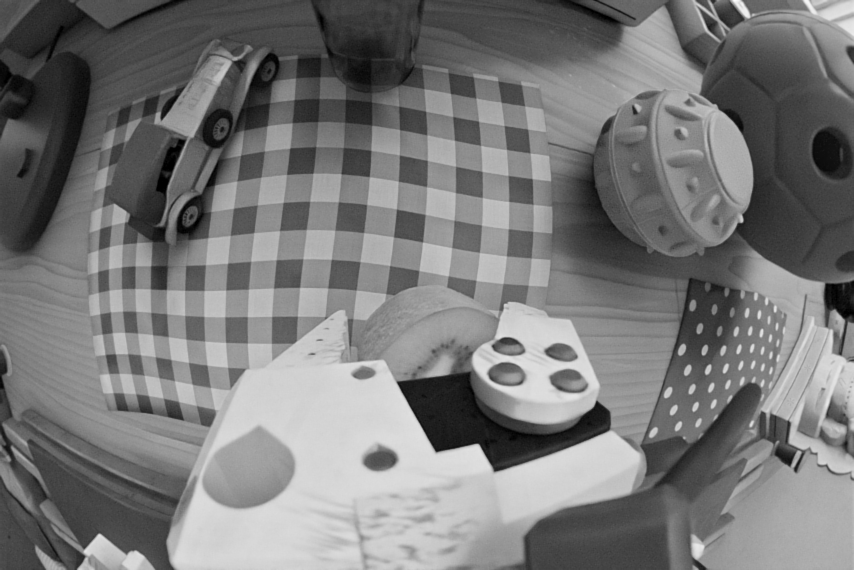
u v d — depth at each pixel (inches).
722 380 6.36
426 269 5.12
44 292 4.18
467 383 2.20
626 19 4.39
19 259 3.85
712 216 3.01
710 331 6.01
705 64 5.21
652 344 5.85
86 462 4.14
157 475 4.88
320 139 4.67
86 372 4.61
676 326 5.89
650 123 3.08
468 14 4.62
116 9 2.73
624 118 3.57
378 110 4.70
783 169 2.37
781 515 11.67
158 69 4.02
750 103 2.51
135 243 4.47
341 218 4.89
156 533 3.35
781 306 6.60
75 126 3.59
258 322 4.93
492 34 4.72
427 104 4.77
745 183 2.66
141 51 3.83
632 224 4.00
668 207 3.27
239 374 4.99
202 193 4.55
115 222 4.33
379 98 4.67
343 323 3.84
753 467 5.31
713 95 3.40
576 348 2.10
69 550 18.40
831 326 8.15
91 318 4.46
